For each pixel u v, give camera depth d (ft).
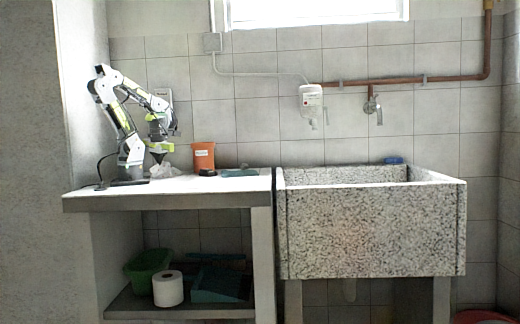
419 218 4.091
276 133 5.867
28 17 4.419
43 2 4.391
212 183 4.577
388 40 5.625
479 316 5.385
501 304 5.817
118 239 5.205
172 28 5.771
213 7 5.704
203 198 4.192
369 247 4.156
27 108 4.542
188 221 6.100
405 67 5.656
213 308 4.611
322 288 6.108
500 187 5.730
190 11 5.728
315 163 5.887
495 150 5.722
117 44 5.842
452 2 5.519
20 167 4.630
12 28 4.444
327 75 5.728
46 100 4.519
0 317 4.871
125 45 5.837
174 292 4.710
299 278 4.240
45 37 4.435
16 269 4.784
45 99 4.518
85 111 5.041
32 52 4.463
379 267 4.175
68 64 4.664
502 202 5.693
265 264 4.376
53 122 4.544
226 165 5.964
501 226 5.741
